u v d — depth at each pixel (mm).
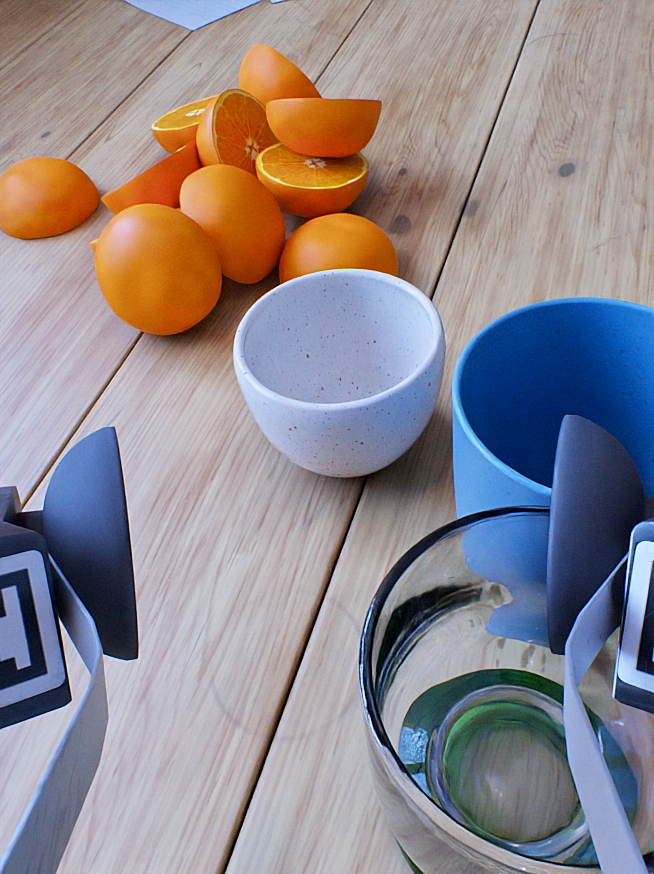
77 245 493
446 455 350
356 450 300
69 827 62
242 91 480
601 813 57
